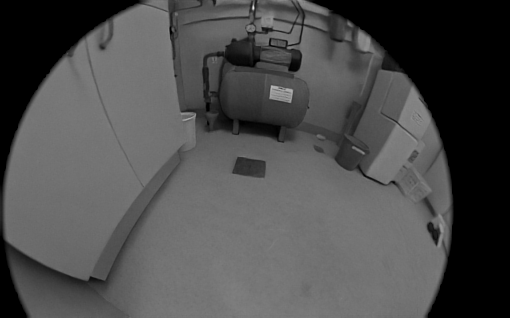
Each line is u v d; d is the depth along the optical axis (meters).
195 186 0.568
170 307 0.300
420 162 0.541
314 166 0.688
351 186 0.602
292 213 0.487
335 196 0.548
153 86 0.280
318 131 0.976
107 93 0.166
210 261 0.383
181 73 0.817
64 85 0.068
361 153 0.541
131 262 0.367
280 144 0.826
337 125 0.857
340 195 0.554
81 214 0.198
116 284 0.318
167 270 0.362
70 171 0.155
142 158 0.355
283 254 0.394
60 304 0.101
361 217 0.474
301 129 1.022
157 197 0.532
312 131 0.998
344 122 0.806
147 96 0.279
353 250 0.384
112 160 0.254
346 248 0.392
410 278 0.250
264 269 0.368
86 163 0.187
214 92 0.725
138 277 0.341
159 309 0.293
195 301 0.315
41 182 0.097
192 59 0.709
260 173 0.625
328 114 0.820
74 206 0.178
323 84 0.643
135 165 0.335
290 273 0.358
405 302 0.198
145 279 0.340
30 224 0.081
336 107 0.742
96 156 0.207
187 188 0.561
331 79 0.581
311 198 0.535
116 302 0.285
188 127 0.636
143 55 0.184
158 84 0.293
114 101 0.194
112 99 0.186
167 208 0.498
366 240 0.403
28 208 0.076
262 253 0.398
